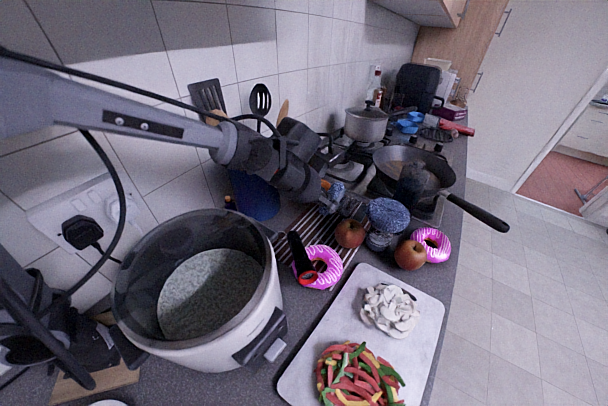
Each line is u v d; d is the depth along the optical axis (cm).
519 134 188.7
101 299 38.0
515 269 145.9
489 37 128.6
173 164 41.5
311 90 70.5
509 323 116.4
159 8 27.3
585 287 131.8
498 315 120.6
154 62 30.3
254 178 45.7
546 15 133.6
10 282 17.0
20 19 17.7
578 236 171.2
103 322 34.0
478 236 171.8
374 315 35.2
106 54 25.0
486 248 161.8
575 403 84.3
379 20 89.2
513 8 141.7
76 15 20.9
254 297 22.9
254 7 39.7
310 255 44.1
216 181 53.8
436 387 94.8
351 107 79.5
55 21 19.8
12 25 17.4
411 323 33.7
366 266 44.6
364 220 56.0
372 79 105.5
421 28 148.0
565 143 308.1
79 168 27.9
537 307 122.8
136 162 34.9
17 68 11.1
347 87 91.6
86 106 14.2
